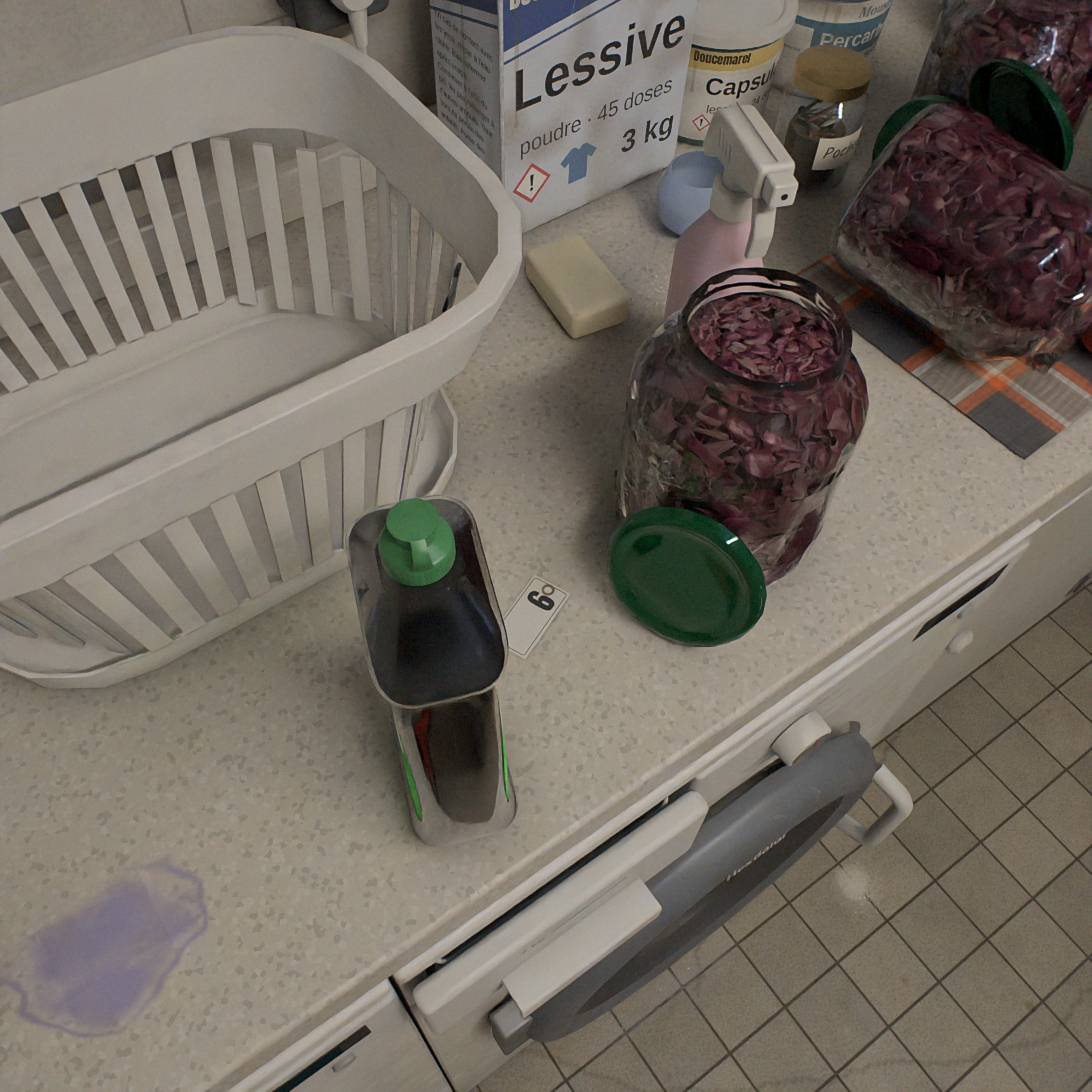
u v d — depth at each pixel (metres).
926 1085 1.336
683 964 1.413
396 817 0.610
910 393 0.808
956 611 0.843
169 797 0.614
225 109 0.709
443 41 0.808
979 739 1.608
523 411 0.789
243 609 0.662
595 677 0.664
